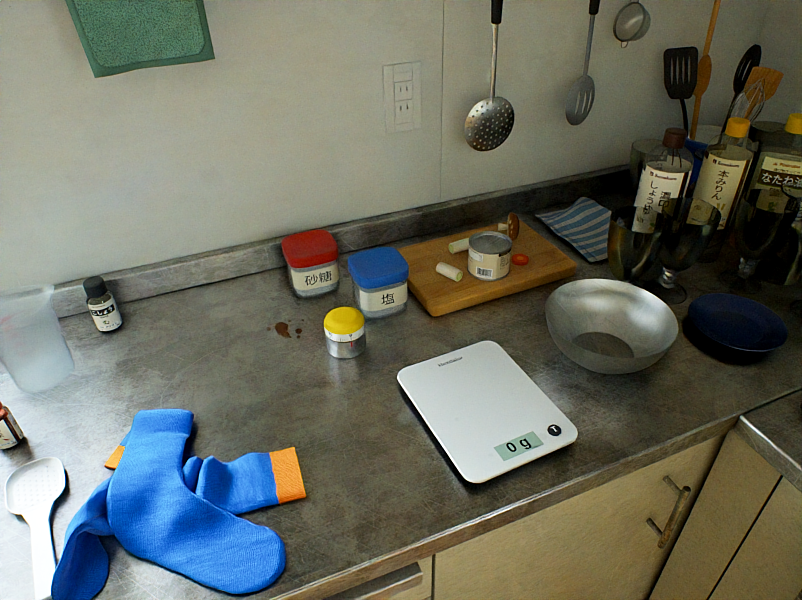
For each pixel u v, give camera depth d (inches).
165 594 23.67
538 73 44.09
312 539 25.65
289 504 27.12
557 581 36.48
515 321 37.92
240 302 40.12
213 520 25.85
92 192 36.25
